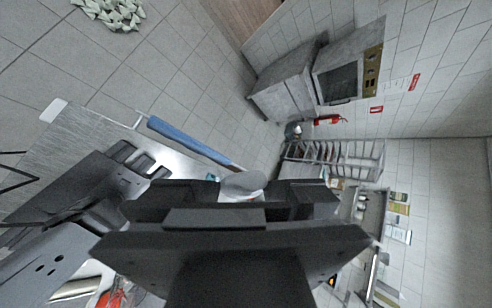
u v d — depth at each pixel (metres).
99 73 0.728
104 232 0.172
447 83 0.975
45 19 0.563
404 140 1.680
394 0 0.727
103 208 0.176
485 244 0.983
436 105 1.156
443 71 0.921
